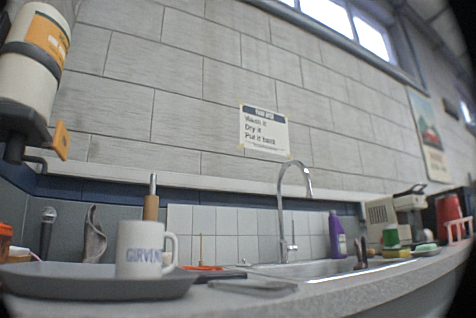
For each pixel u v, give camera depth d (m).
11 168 0.533
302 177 1.184
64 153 0.436
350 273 0.496
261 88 1.234
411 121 1.927
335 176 1.290
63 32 0.453
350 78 1.651
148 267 0.356
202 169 0.967
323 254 1.096
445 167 2.017
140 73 0.967
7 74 0.352
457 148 2.405
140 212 0.822
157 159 0.899
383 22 2.574
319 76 1.483
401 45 2.467
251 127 1.133
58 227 0.699
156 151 0.906
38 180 0.707
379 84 1.829
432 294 0.535
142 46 1.006
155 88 0.980
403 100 1.966
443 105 2.520
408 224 0.989
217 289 0.408
